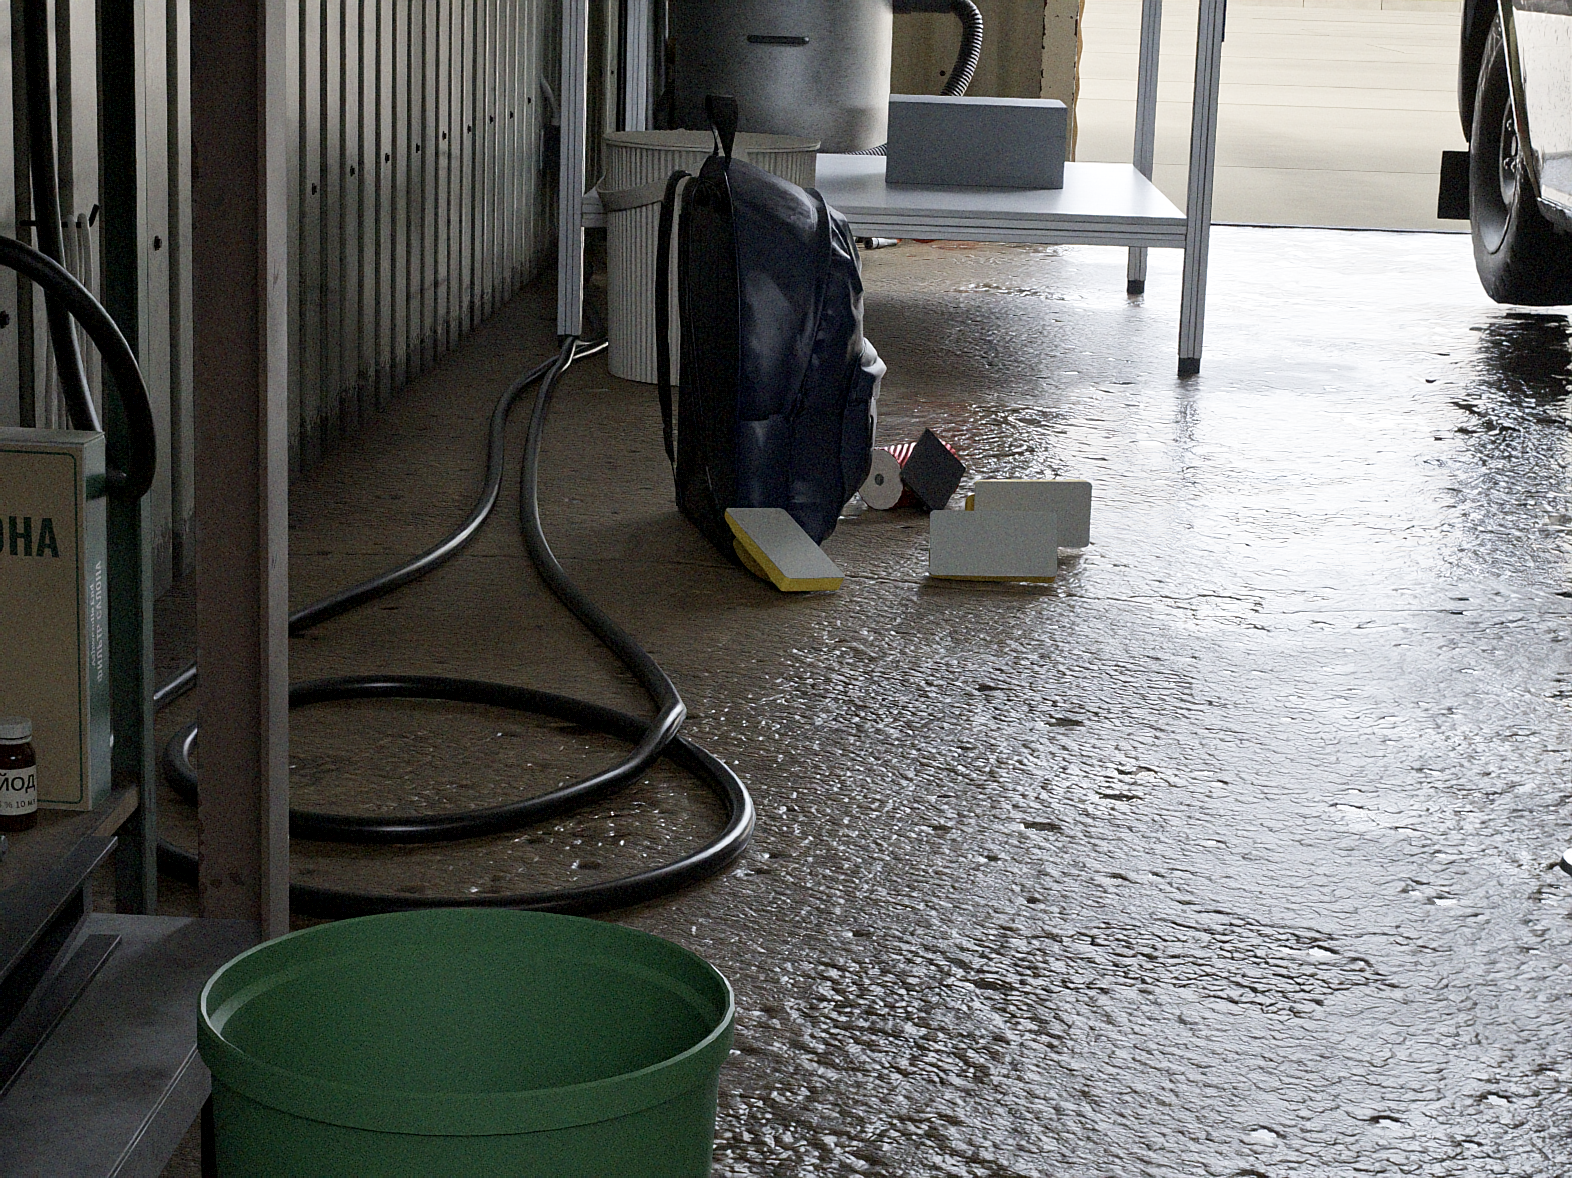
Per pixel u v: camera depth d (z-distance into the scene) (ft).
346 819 6.584
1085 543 10.119
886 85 18.733
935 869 6.556
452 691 7.821
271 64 3.942
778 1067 5.372
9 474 5.431
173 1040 3.813
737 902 6.290
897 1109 5.196
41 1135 3.502
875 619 8.962
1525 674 8.532
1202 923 6.255
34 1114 3.563
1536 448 12.609
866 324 15.896
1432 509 11.072
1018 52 22.038
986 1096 5.271
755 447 9.548
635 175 13.370
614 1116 3.039
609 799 7.005
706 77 18.423
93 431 5.517
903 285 17.776
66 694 5.509
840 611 9.059
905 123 15.727
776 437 9.562
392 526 10.121
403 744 7.425
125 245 5.615
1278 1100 5.301
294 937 3.437
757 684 8.137
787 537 9.402
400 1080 3.540
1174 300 17.471
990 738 7.654
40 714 5.523
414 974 3.525
